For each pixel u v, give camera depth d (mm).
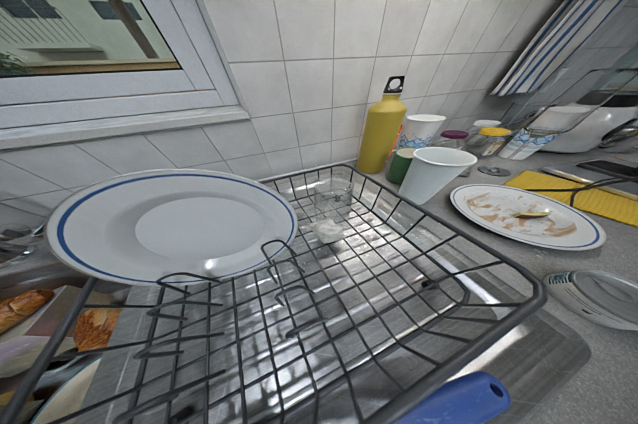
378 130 343
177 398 145
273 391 146
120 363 163
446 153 284
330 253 256
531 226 268
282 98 315
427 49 342
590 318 169
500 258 140
